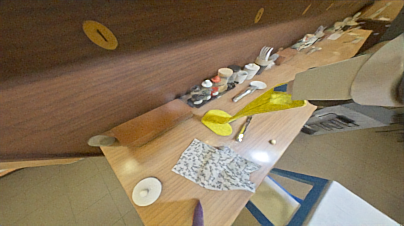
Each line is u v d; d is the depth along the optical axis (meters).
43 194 0.817
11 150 0.208
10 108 0.155
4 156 0.206
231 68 0.367
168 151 0.287
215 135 0.323
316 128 1.117
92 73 0.182
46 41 0.128
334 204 0.308
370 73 0.059
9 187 0.839
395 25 0.056
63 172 0.915
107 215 0.751
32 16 0.110
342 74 0.071
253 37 0.411
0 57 0.118
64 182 0.869
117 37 0.165
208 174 0.231
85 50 0.155
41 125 0.198
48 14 0.115
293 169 0.981
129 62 0.205
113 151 0.283
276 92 0.159
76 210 0.764
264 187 0.644
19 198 0.798
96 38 0.151
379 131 1.249
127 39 0.175
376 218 0.291
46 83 0.157
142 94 0.292
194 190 0.233
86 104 0.219
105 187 0.855
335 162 1.032
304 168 0.989
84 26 0.136
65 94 0.183
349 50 0.858
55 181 0.872
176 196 0.225
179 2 0.178
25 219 0.728
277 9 0.362
